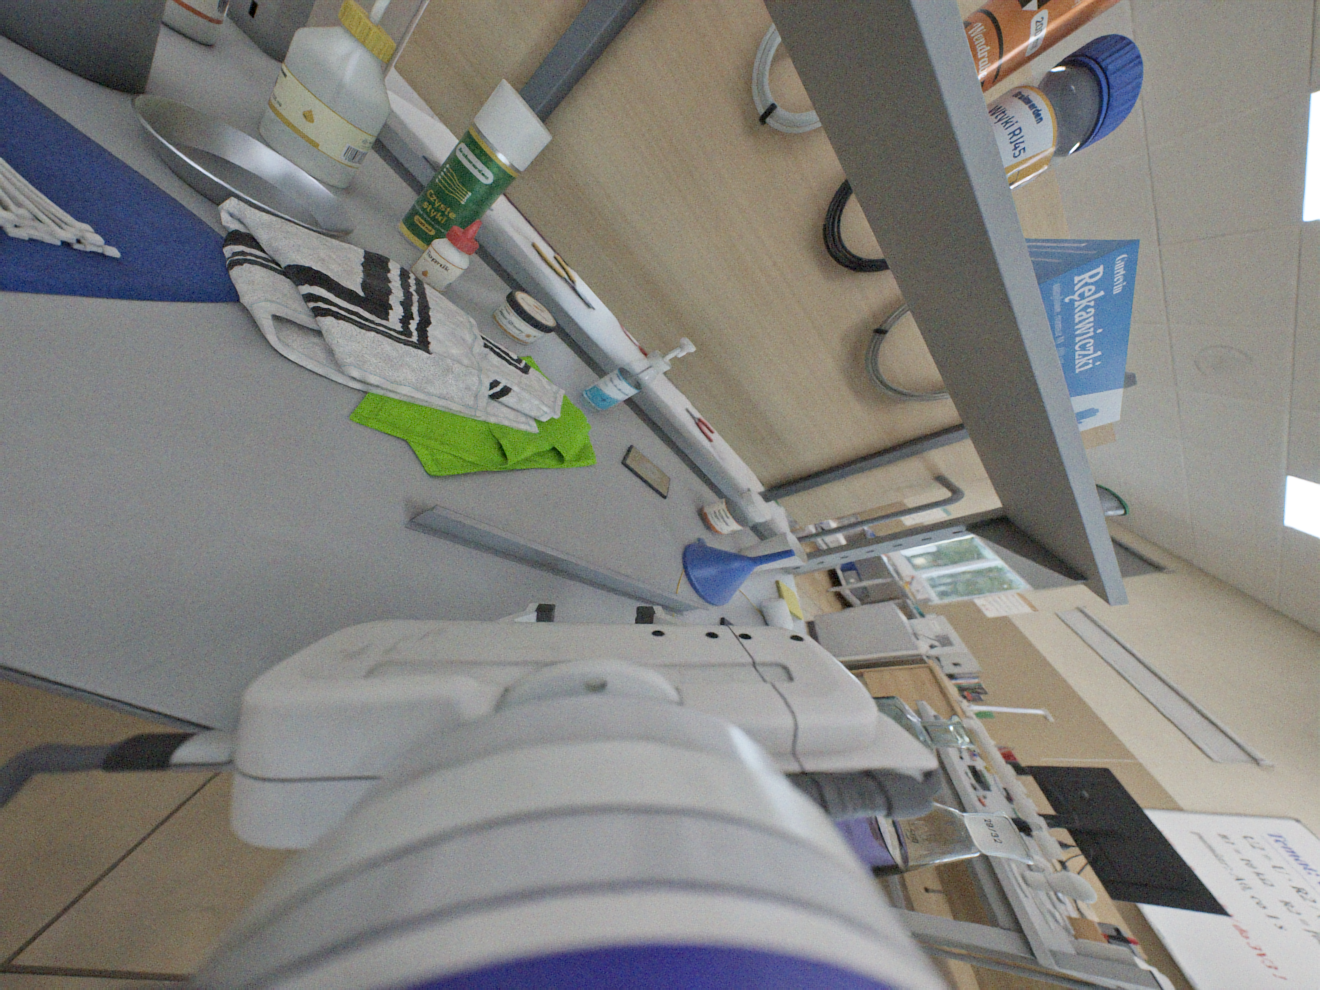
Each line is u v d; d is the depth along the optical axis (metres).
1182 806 2.316
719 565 0.459
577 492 0.378
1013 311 0.281
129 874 0.456
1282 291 1.647
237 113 0.306
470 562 0.243
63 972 0.403
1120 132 1.797
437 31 0.461
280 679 0.098
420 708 0.092
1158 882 1.421
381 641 0.135
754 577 0.638
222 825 0.523
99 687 0.119
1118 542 3.783
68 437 0.142
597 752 0.054
